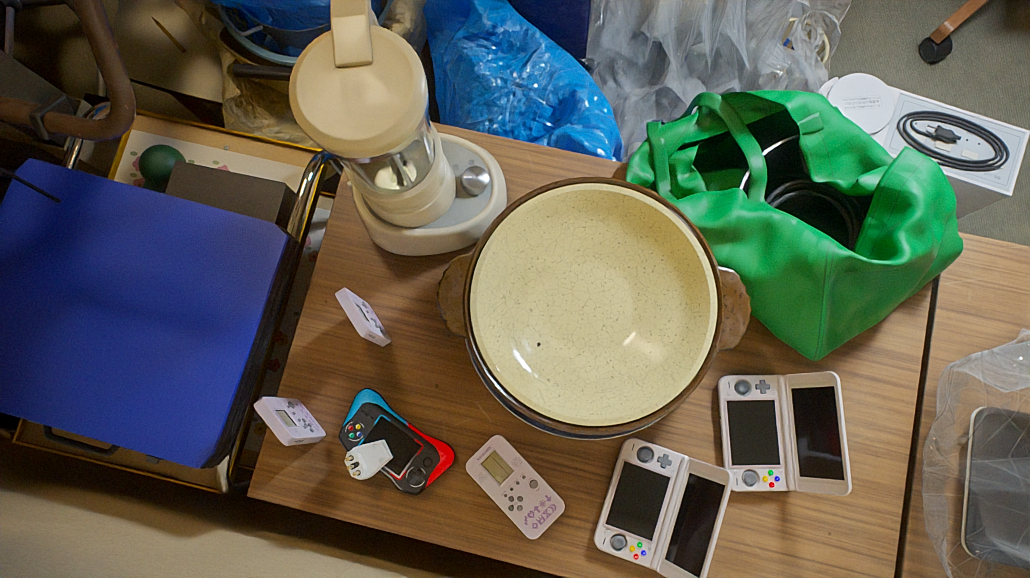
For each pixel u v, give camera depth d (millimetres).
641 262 937
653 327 922
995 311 1002
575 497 972
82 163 1204
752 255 921
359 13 685
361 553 1065
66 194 973
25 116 678
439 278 1034
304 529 1132
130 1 1397
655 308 927
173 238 956
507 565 1222
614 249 944
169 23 1386
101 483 1125
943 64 1836
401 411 1000
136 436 912
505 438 989
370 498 979
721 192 957
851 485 872
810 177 955
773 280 904
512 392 871
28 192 975
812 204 1034
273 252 950
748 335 1006
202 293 941
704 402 990
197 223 960
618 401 883
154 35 1382
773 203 978
